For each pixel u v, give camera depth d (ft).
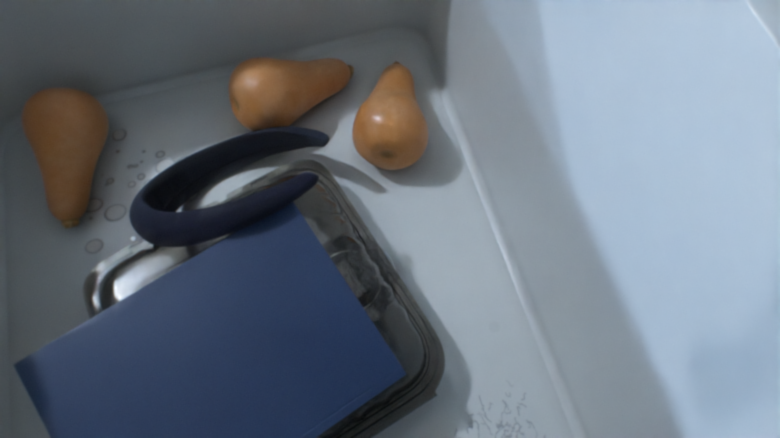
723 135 0.777
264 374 1.263
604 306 1.199
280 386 1.259
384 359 1.291
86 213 1.714
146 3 1.624
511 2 1.285
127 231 1.690
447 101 1.851
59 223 1.702
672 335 0.994
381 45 1.949
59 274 1.640
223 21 1.749
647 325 1.061
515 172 1.484
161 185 1.601
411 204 1.715
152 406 1.229
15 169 1.775
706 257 0.865
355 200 1.722
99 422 1.213
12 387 1.518
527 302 1.588
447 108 1.844
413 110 1.611
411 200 1.720
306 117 1.839
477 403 1.491
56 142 1.610
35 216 1.712
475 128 1.694
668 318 0.993
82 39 1.666
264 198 1.311
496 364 1.529
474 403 1.491
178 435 1.218
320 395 1.261
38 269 1.647
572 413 1.471
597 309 1.231
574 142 1.161
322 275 1.329
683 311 0.949
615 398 1.247
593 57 1.028
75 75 1.768
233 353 1.269
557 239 1.339
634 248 1.043
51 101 1.604
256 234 1.342
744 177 0.759
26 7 1.535
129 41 1.717
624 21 0.922
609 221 1.103
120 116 1.848
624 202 1.040
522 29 1.265
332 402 1.259
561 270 1.357
